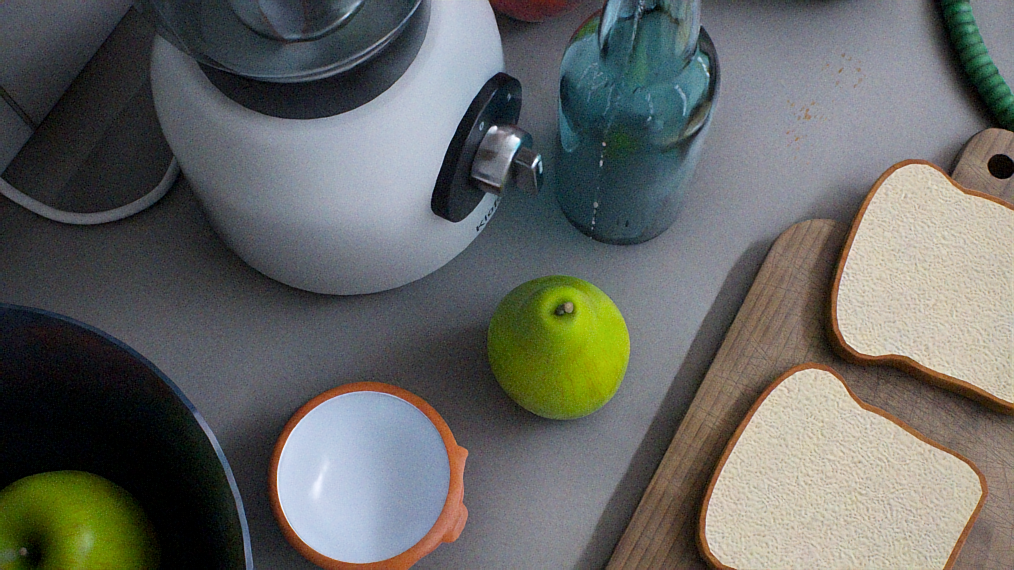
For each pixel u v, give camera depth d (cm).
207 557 56.9
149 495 60.5
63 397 58.5
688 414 61.9
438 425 59.5
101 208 67.4
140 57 69.9
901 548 58.6
